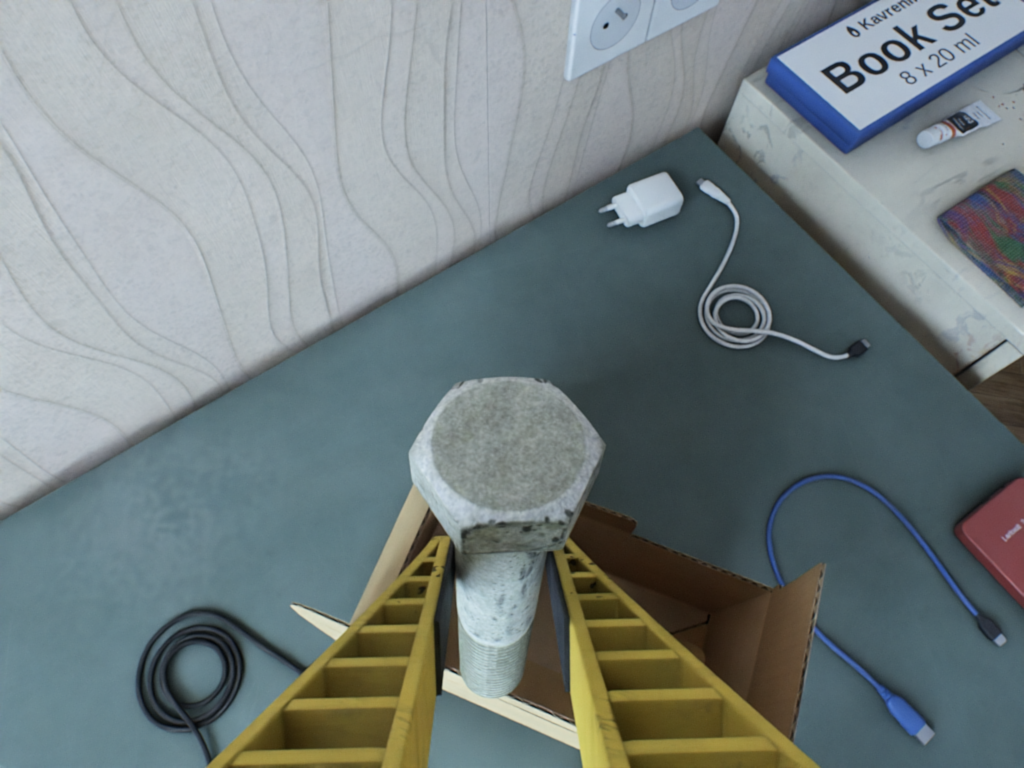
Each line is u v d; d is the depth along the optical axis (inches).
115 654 21.85
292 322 25.86
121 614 22.33
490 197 27.05
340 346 26.19
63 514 23.59
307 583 22.76
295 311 25.44
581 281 27.41
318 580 22.80
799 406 25.37
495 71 21.76
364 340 26.30
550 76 23.49
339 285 25.77
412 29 18.66
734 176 29.53
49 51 13.91
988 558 22.69
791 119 28.75
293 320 25.80
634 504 23.88
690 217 28.67
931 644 22.16
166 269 20.21
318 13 16.69
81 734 20.96
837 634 22.26
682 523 23.64
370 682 4.19
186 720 20.85
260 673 21.67
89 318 19.96
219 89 16.73
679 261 27.82
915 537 23.45
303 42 17.06
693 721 3.75
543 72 23.12
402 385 25.58
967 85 29.58
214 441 24.67
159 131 16.67
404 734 3.45
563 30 22.11
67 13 13.57
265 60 16.84
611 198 29.02
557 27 21.84
